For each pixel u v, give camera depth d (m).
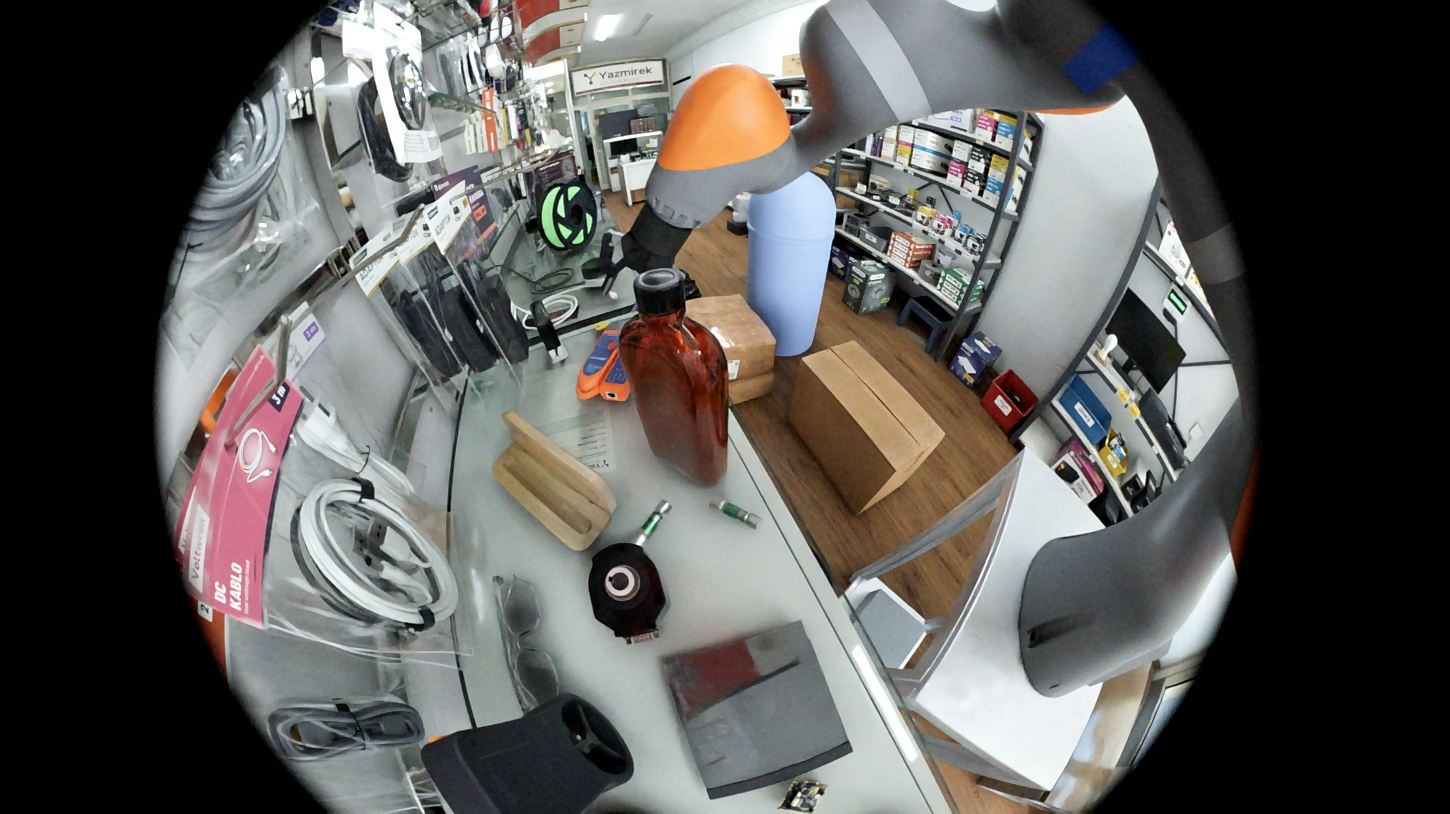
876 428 1.037
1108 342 0.647
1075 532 0.241
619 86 4.198
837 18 0.099
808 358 1.279
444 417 0.409
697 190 0.295
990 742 0.109
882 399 1.113
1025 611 0.197
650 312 0.188
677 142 0.256
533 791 0.054
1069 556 0.181
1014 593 0.224
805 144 0.274
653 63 3.996
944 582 0.988
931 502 1.239
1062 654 0.116
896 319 2.171
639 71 4.059
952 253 1.665
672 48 3.447
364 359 0.232
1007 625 0.201
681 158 0.266
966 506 0.483
